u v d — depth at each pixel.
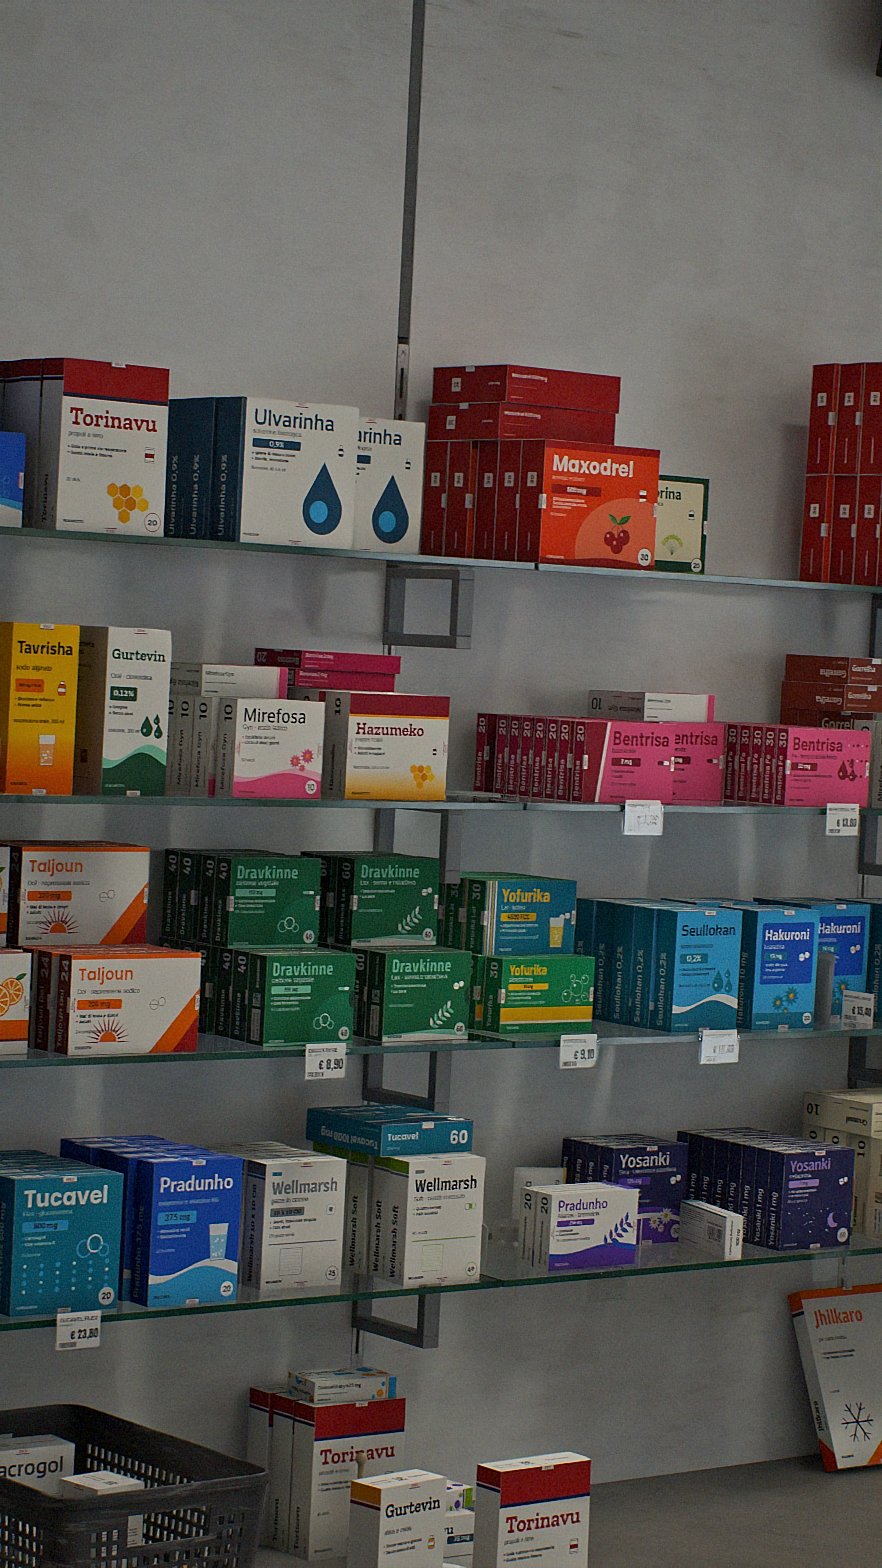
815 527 4.013
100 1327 3.592
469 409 3.687
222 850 3.596
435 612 3.796
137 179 3.542
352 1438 3.622
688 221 3.979
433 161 3.761
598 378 3.716
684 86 3.964
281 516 3.395
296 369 3.670
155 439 3.309
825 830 4.158
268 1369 3.720
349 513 3.443
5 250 3.456
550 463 3.593
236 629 3.644
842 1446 4.107
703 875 4.047
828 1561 3.694
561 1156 3.890
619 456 3.646
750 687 4.074
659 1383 4.051
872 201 4.147
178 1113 3.634
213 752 3.403
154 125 3.550
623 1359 4.016
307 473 3.410
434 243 3.768
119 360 3.541
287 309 3.659
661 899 3.932
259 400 3.371
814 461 4.018
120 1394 3.611
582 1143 3.863
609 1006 3.820
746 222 4.031
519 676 3.870
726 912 3.781
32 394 3.283
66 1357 3.570
